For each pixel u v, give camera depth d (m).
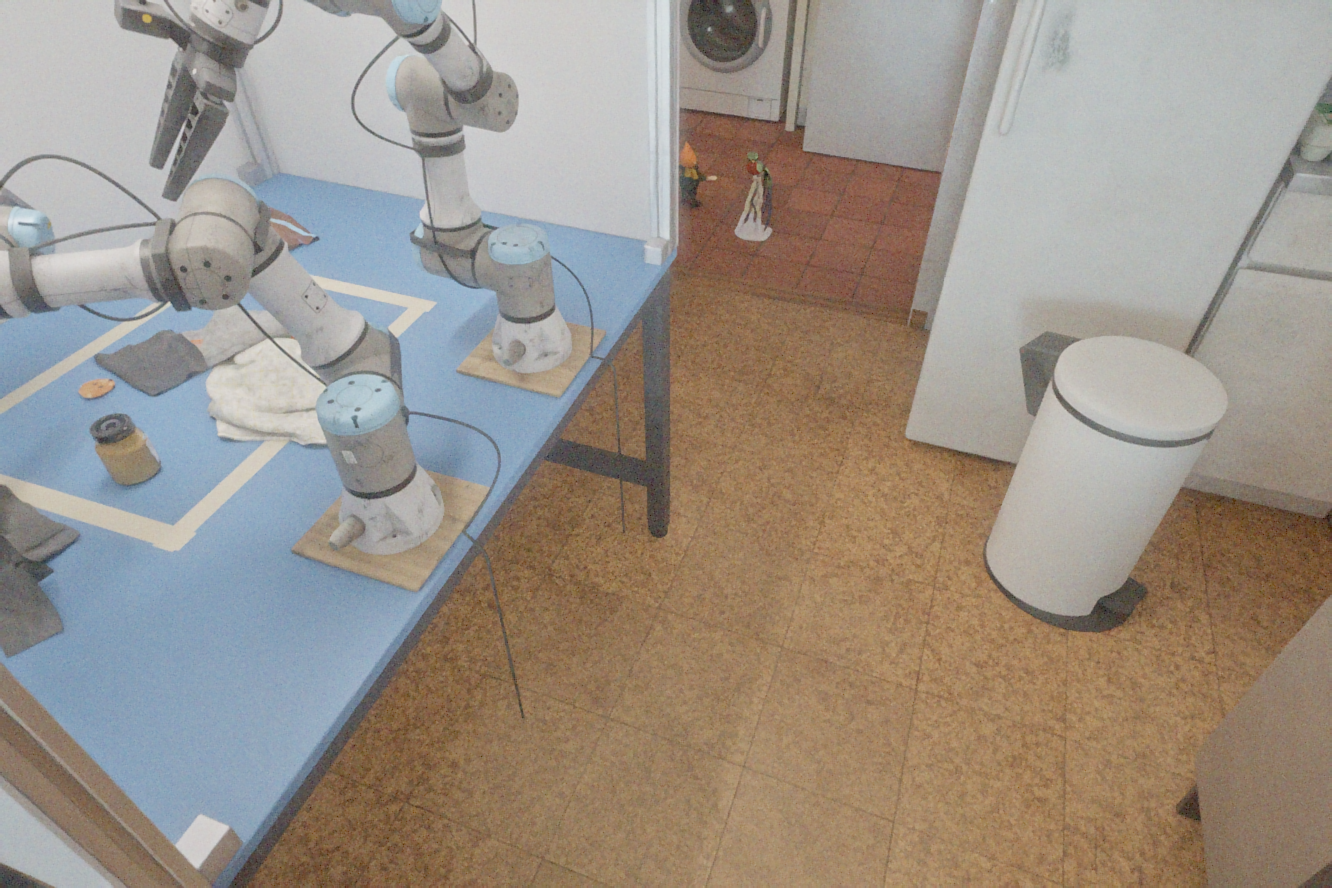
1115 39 1.604
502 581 2.056
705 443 2.425
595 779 1.687
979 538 2.152
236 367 1.324
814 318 2.897
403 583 1.020
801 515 2.214
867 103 3.661
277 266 0.938
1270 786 1.329
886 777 1.688
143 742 0.881
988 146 1.802
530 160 1.635
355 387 0.975
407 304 1.491
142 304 1.492
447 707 1.807
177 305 0.834
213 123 0.891
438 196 1.223
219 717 0.901
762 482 2.305
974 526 2.183
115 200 1.585
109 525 1.105
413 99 1.134
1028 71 1.687
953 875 1.553
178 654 0.959
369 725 1.778
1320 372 1.910
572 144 1.579
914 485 2.295
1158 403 1.614
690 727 1.768
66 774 0.608
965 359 2.145
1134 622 1.963
